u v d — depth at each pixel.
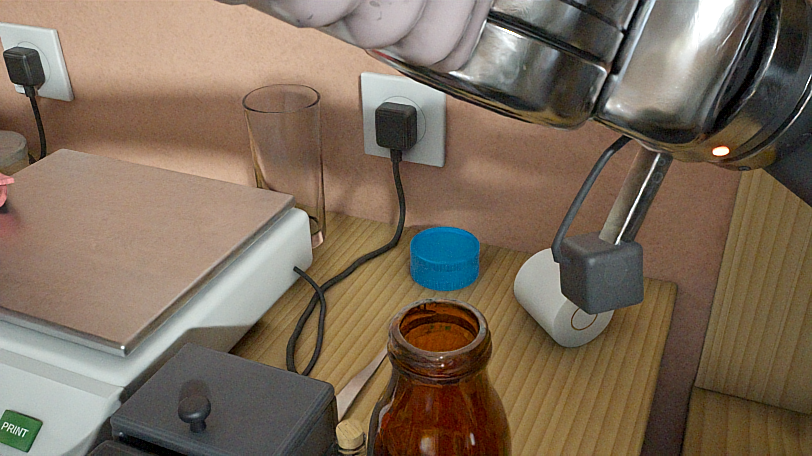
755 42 0.238
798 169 0.256
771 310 0.672
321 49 0.749
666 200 0.685
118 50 0.850
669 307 0.684
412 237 0.789
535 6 0.201
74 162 0.753
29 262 0.604
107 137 0.922
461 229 0.742
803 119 0.249
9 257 0.610
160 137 0.889
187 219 0.657
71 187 0.709
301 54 0.760
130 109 0.886
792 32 0.235
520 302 0.660
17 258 0.609
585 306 0.281
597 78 0.222
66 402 0.506
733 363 0.712
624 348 0.638
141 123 0.890
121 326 0.534
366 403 0.587
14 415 0.507
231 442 0.433
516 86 0.206
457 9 0.171
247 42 0.778
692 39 0.231
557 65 0.208
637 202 0.276
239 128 0.836
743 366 0.709
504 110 0.211
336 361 0.629
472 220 0.775
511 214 0.754
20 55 0.865
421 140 0.741
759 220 0.638
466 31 0.183
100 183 0.715
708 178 0.660
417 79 0.226
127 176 0.726
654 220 0.698
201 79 0.824
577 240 0.289
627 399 0.587
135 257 0.608
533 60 0.205
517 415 0.575
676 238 0.698
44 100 0.934
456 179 0.760
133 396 0.465
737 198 0.636
